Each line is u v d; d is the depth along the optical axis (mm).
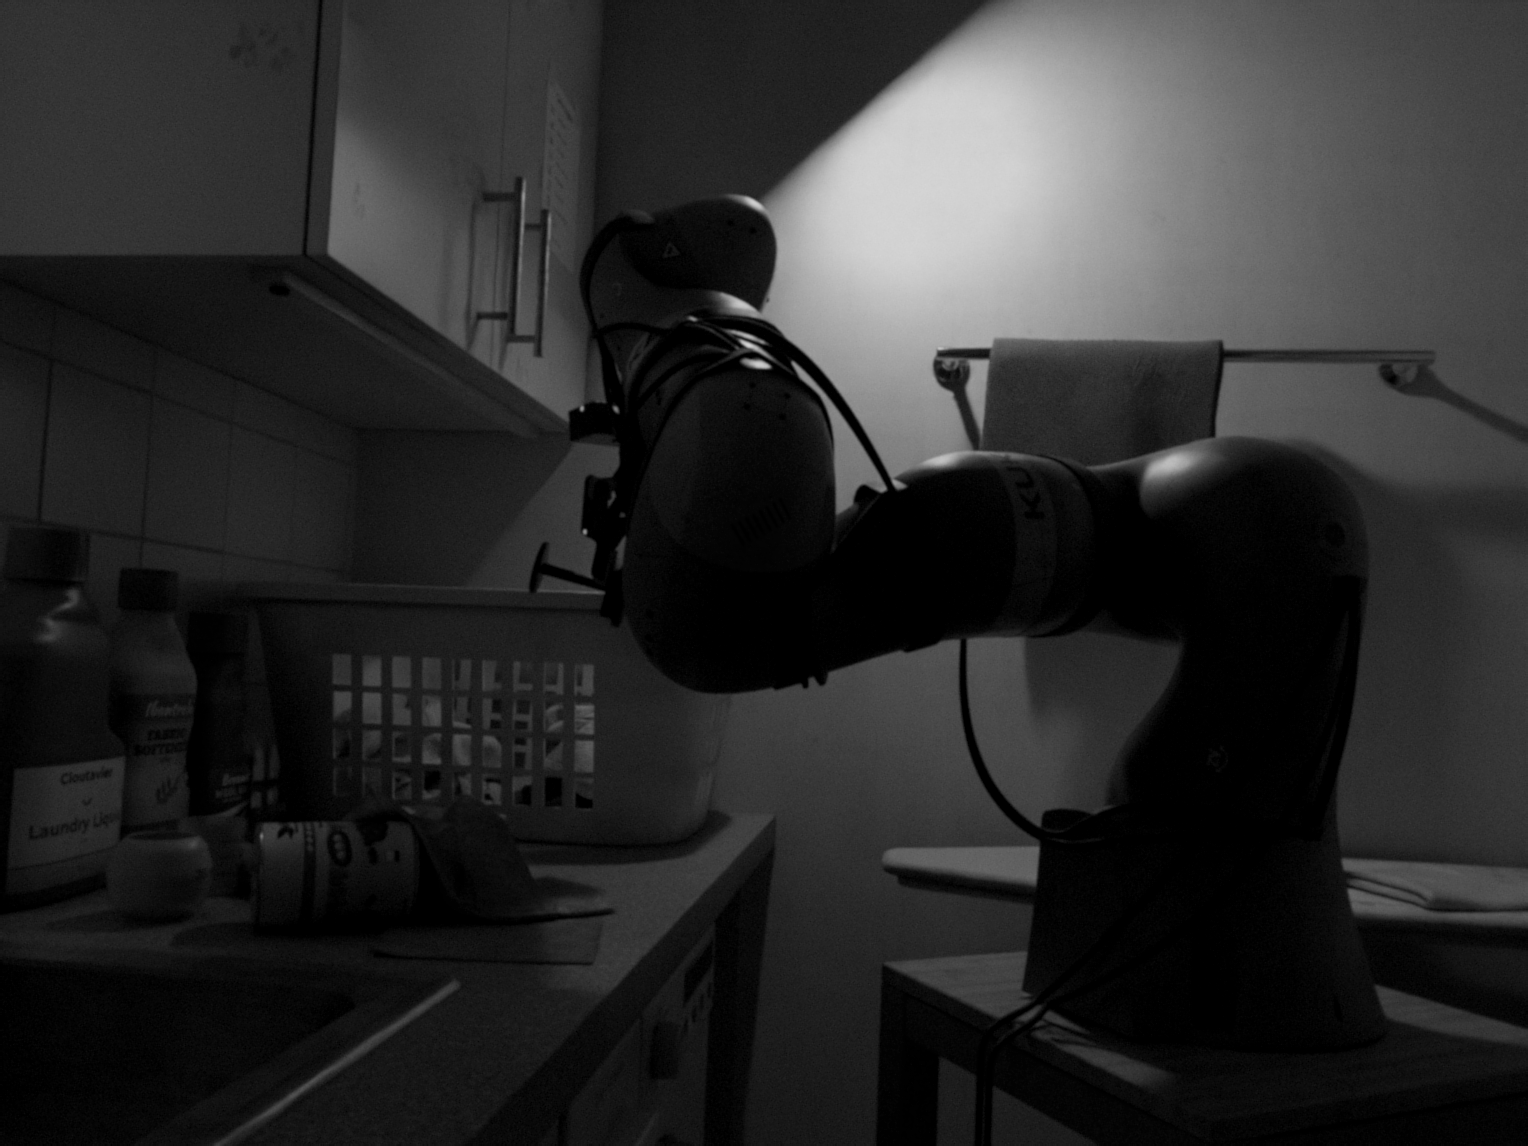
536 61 1470
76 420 1177
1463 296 1599
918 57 1709
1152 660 1617
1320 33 1644
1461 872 1459
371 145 1045
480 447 1750
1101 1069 804
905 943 1632
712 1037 1634
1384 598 1587
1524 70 1609
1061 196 1672
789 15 1736
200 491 1384
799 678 859
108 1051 756
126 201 997
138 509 1275
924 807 1641
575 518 1726
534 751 1330
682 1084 1237
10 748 905
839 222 1707
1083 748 1620
